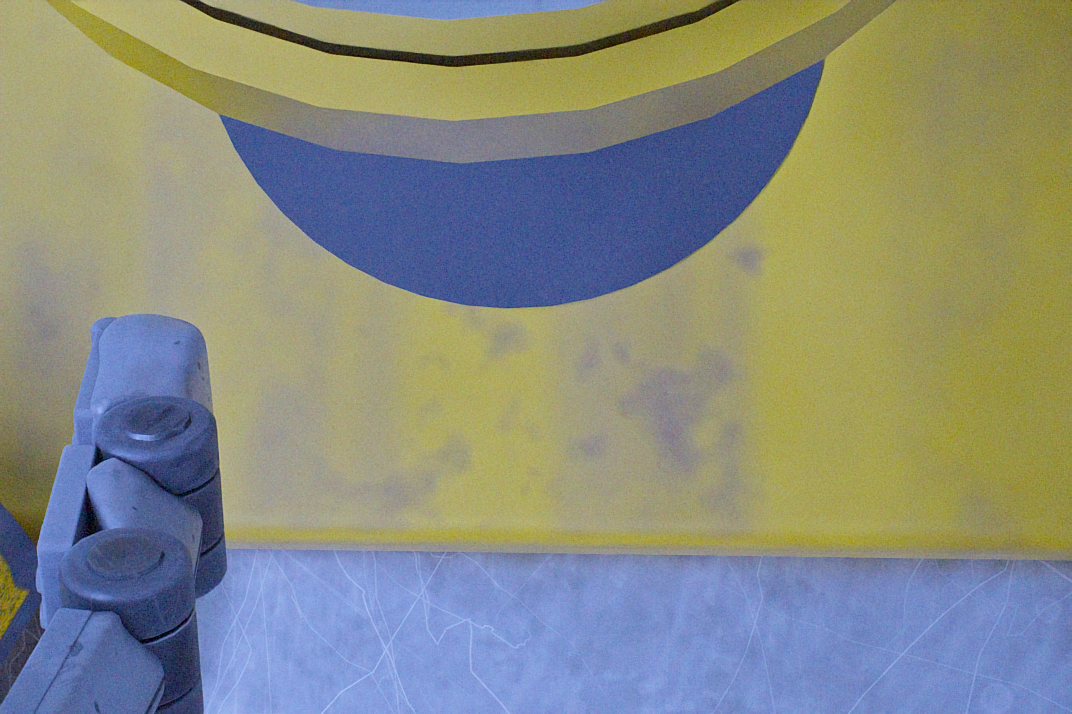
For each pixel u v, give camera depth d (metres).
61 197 0.492
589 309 0.485
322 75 0.286
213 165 0.492
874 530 0.477
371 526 0.480
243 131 0.492
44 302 0.489
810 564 0.505
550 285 0.485
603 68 0.285
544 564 0.507
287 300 0.487
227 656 0.506
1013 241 0.484
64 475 0.290
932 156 0.488
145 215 0.491
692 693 0.502
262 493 0.481
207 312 0.487
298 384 0.484
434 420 0.482
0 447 0.484
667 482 0.479
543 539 0.480
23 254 0.490
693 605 0.504
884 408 0.480
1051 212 0.485
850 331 0.482
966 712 0.499
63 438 0.484
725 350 0.483
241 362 0.485
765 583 0.505
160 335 0.314
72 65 0.496
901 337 0.482
